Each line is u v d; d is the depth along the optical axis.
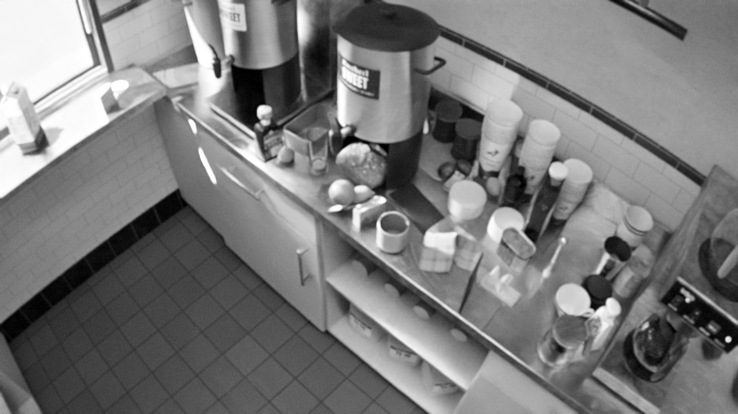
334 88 1.772
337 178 1.521
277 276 2.060
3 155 1.521
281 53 1.513
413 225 1.410
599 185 1.396
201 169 2.060
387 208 1.448
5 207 1.699
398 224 1.365
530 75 1.392
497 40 1.411
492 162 1.452
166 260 2.394
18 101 1.381
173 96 1.793
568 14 1.185
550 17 1.232
